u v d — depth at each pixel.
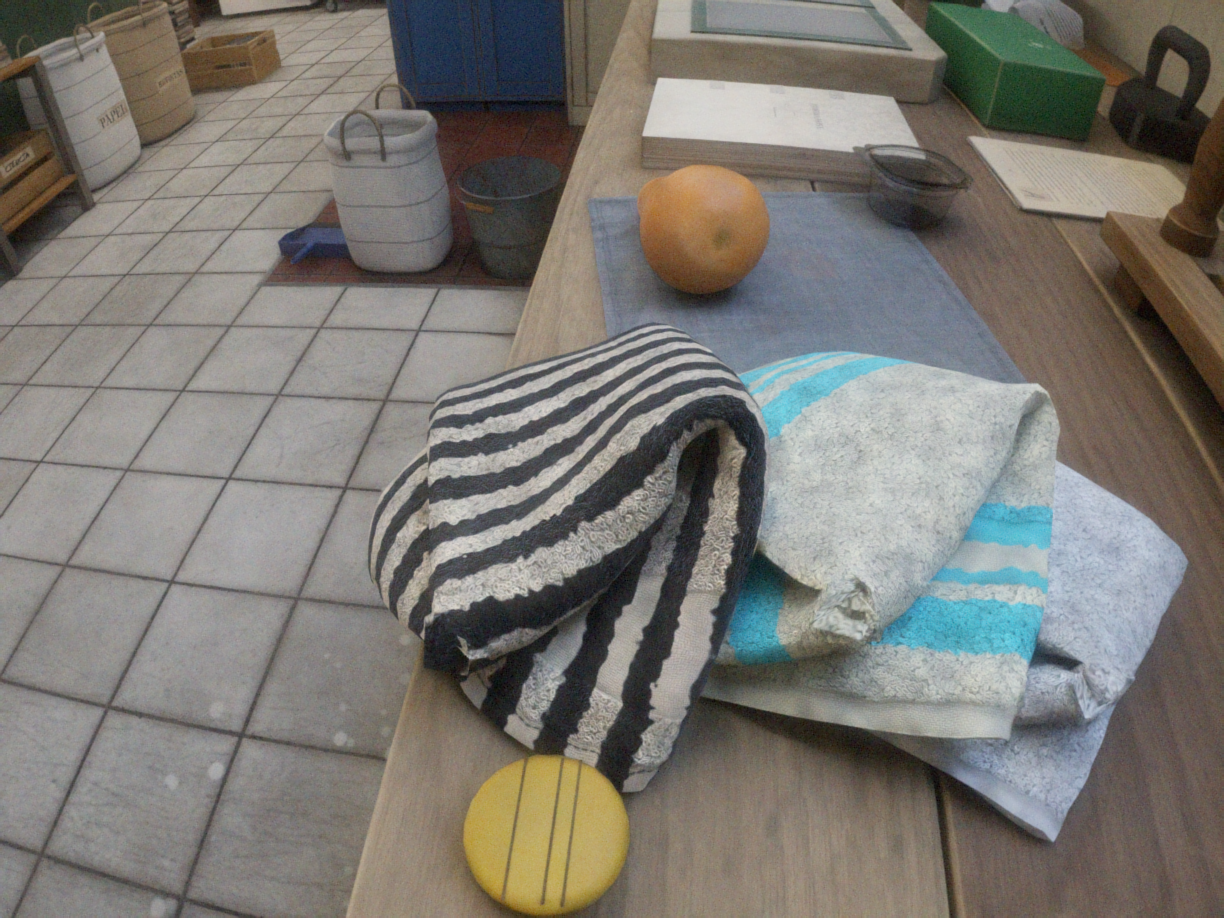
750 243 0.369
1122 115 0.626
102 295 2.140
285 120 3.171
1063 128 0.603
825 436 0.245
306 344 1.913
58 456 1.621
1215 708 0.226
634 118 0.602
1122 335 0.388
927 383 0.245
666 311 0.395
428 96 3.052
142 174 2.835
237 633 1.291
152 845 1.005
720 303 0.400
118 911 0.925
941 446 0.221
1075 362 0.369
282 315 2.014
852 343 0.375
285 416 1.711
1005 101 0.594
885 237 0.456
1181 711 0.227
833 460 0.236
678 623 0.212
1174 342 0.385
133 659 1.242
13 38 2.462
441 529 0.245
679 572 0.218
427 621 0.216
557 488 0.238
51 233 2.498
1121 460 0.316
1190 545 0.280
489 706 0.232
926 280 0.420
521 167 2.122
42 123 2.496
